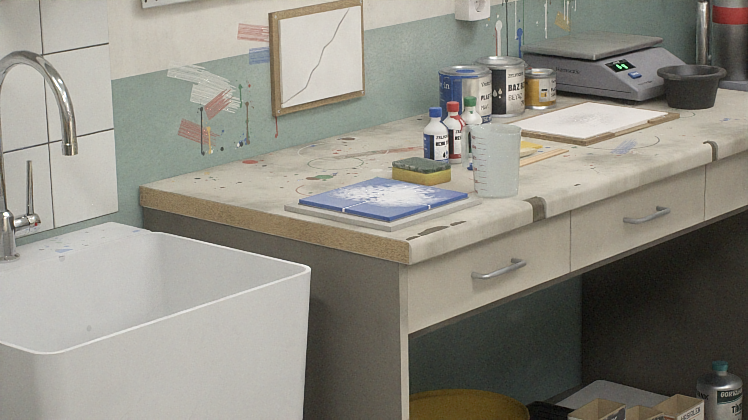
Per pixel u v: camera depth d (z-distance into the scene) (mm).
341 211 3120
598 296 4481
